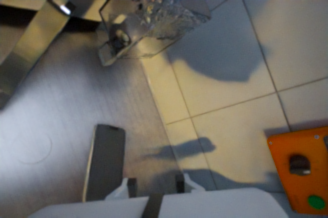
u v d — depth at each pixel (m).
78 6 0.335
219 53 0.385
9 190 0.250
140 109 0.466
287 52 0.316
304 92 0.314
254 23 0.335
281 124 0.346
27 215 0.257
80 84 0.366
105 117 0.387
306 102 0.316
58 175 0.297
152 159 0.451
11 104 0.277
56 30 0.224
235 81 0.379
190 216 0.136
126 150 0.403
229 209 0.141
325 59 0.289
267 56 0.335
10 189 0.251
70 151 0.320
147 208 0.137
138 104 0.465
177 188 0.199
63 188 0.297
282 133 0.337
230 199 0.152
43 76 0.320
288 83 0.325
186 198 0.155
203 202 0.150
